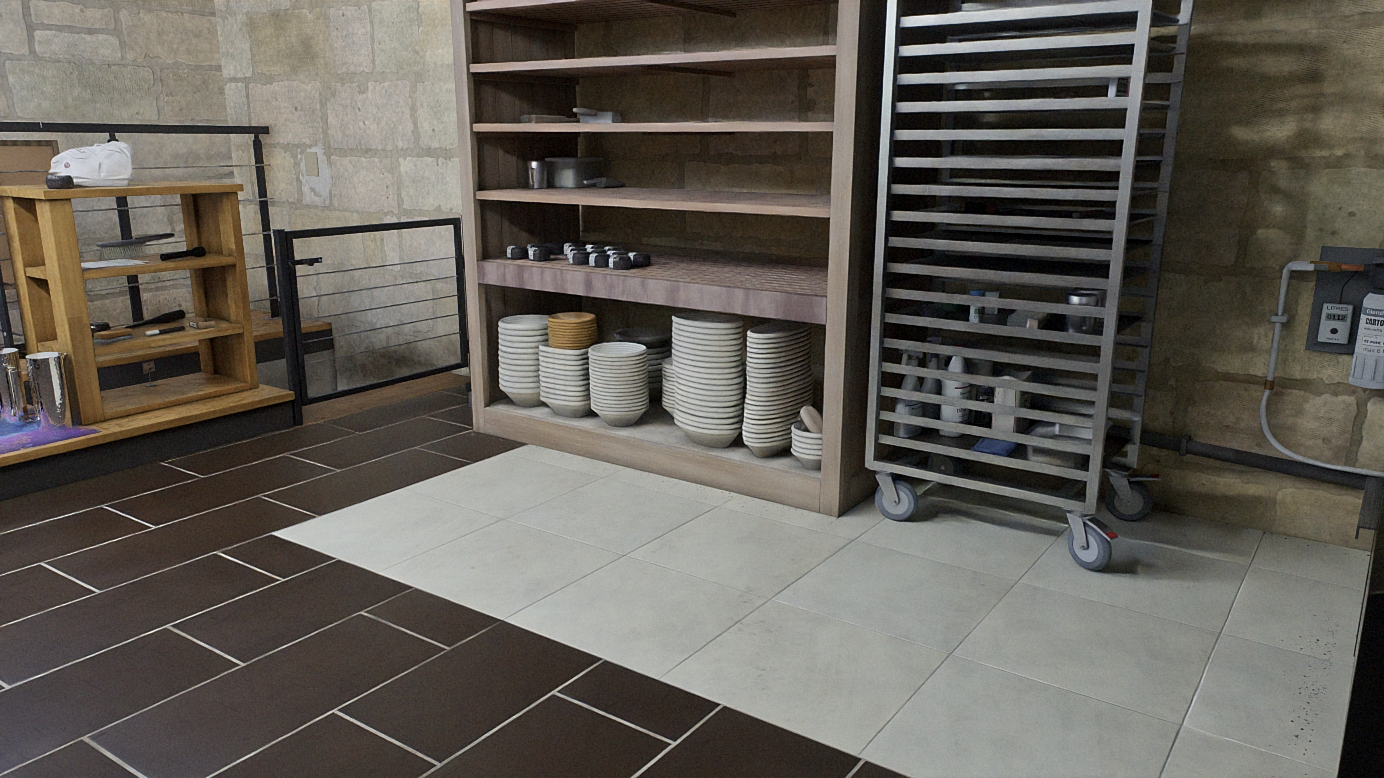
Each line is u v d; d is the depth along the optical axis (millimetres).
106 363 4345
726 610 2375
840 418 2876
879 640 2238
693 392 3224
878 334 2795
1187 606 2409
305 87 4959
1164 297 2899
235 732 1900
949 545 2754
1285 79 2636
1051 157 2862
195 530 2858
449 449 3585
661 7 3340
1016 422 2863
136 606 2404
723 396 3189
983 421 2981
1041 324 2661
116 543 2771
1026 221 2527
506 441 3679
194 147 5260
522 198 3440
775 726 1913
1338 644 2239
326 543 2765
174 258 3618
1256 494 2866
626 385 3418
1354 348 2649
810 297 2855
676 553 2697
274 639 2244
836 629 2286
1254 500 2872
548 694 2023
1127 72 2332
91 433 3287
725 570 2592
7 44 4537
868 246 2873
